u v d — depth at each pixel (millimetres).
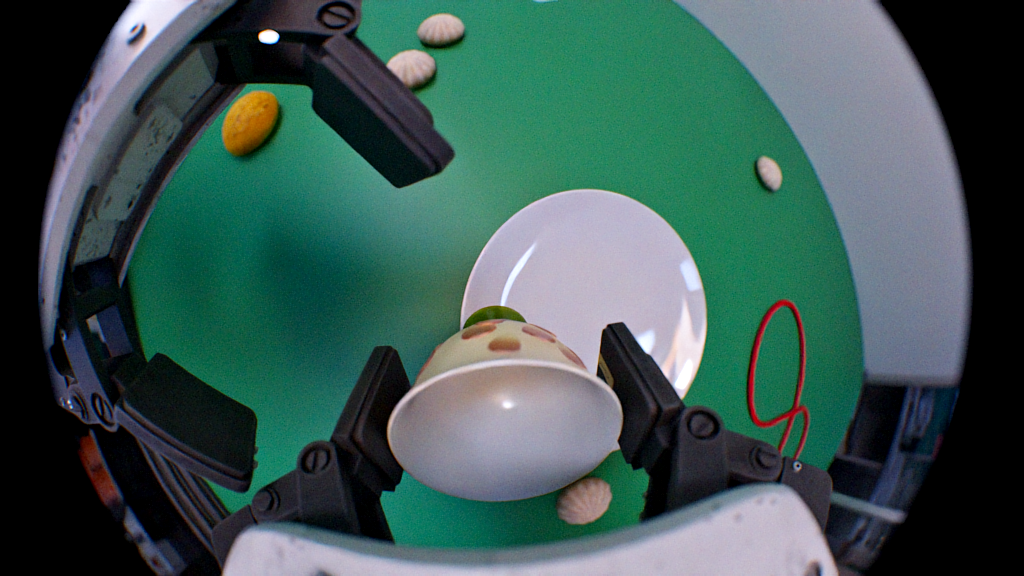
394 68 188
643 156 231
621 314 203
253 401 165
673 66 260
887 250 181
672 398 55
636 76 245
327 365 179
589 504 166
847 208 258
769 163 237
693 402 211
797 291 248
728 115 263
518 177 212
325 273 187
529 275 197
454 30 206
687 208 231
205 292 167
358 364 183
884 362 216
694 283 200
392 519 169
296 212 188
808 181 287
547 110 223
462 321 173
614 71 242
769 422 216
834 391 255
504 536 178
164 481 99
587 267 203
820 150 262
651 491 54
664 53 262
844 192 251
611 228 205
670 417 55
